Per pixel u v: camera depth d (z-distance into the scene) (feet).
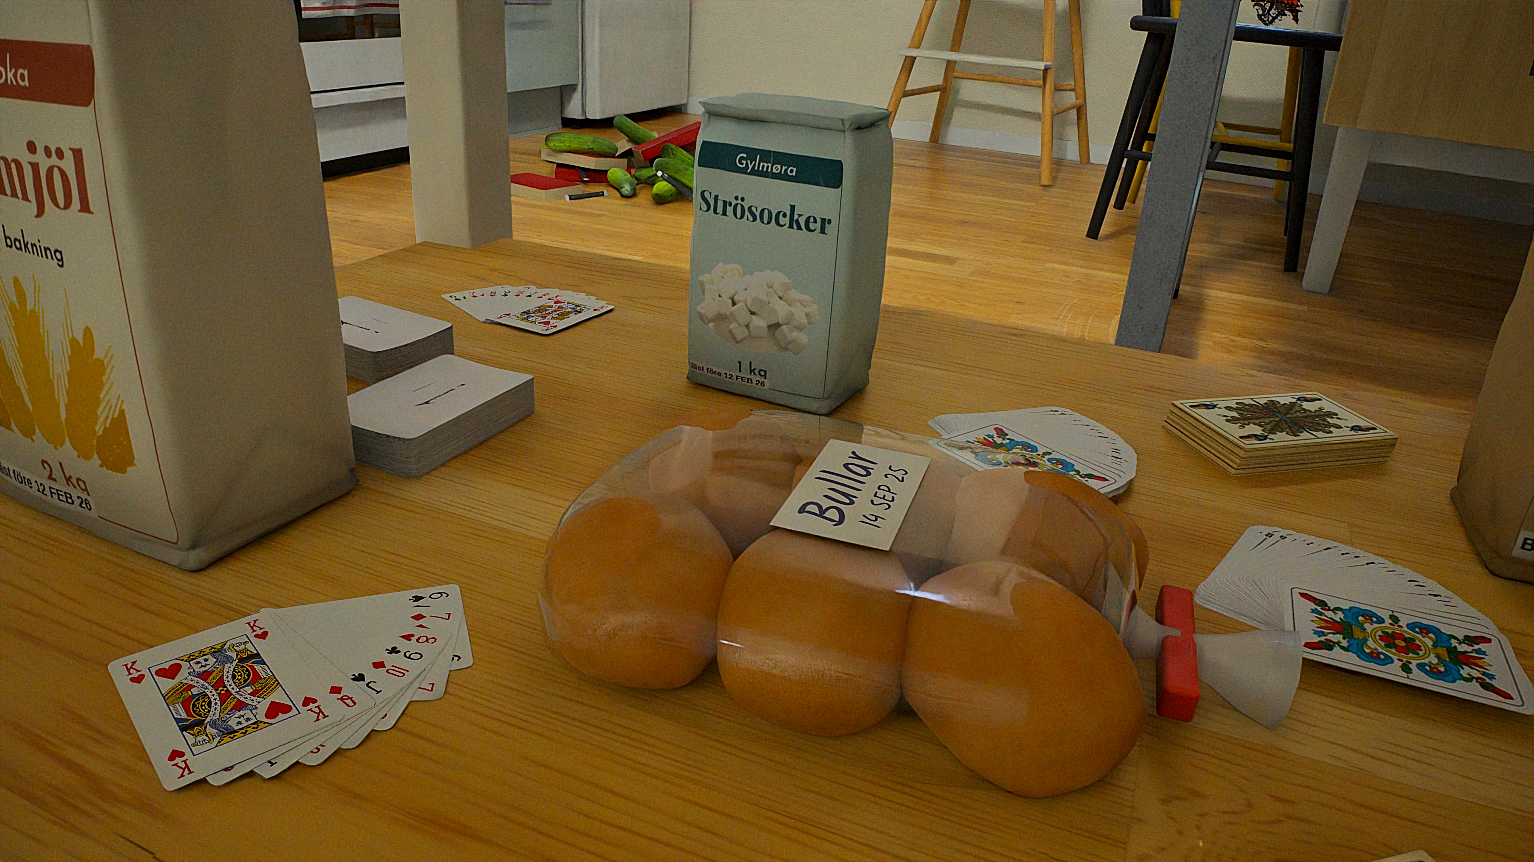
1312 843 0.885
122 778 0.866
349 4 6.787
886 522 1.044
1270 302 5.796
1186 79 3.090
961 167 9.452
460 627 1.105
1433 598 1.236
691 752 0.953
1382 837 0.894
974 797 0.920
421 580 1.186
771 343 1.676
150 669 0.992
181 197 1.019
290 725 0.936
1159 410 1.827
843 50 10.895
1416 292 6.284
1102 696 0.872
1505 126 5.155
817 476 1.130
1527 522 1.291
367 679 1.008
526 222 6.416
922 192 8.163
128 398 1.067
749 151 1.591
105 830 0.812
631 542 1.007
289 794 0.867
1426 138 5.577
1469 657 1.114
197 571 1.169
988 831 0.883
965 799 0.917
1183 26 3.039
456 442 1.474
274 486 1.228
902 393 1.824
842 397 1.730
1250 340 5.092
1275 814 0.917
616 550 0.998
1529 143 5.138
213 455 1.137
